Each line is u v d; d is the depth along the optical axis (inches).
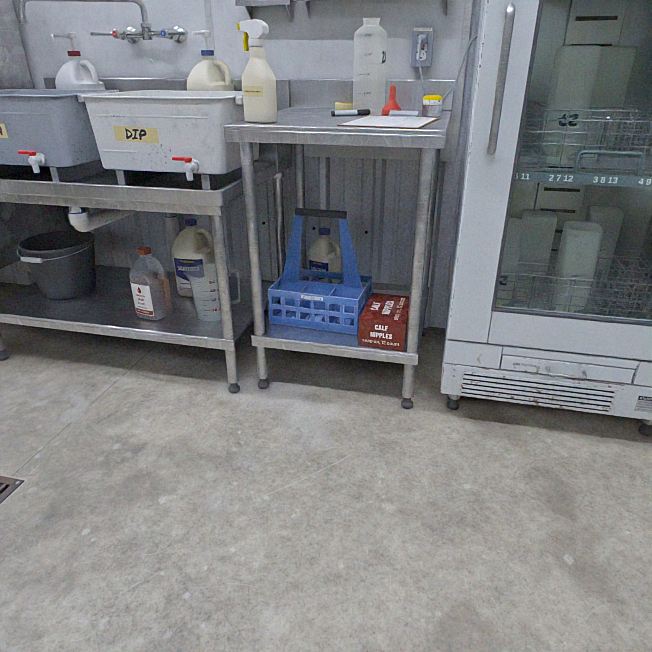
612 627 42.10
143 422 66.18
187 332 69.85
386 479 57.09
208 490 55.63
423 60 69.19
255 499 54.48
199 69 71.34
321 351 67.53
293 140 55.08
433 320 89.41
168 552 48.58
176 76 79.92
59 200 64.28
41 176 73.20
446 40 69.47
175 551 48.68
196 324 71.99
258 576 46.30
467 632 41.74
